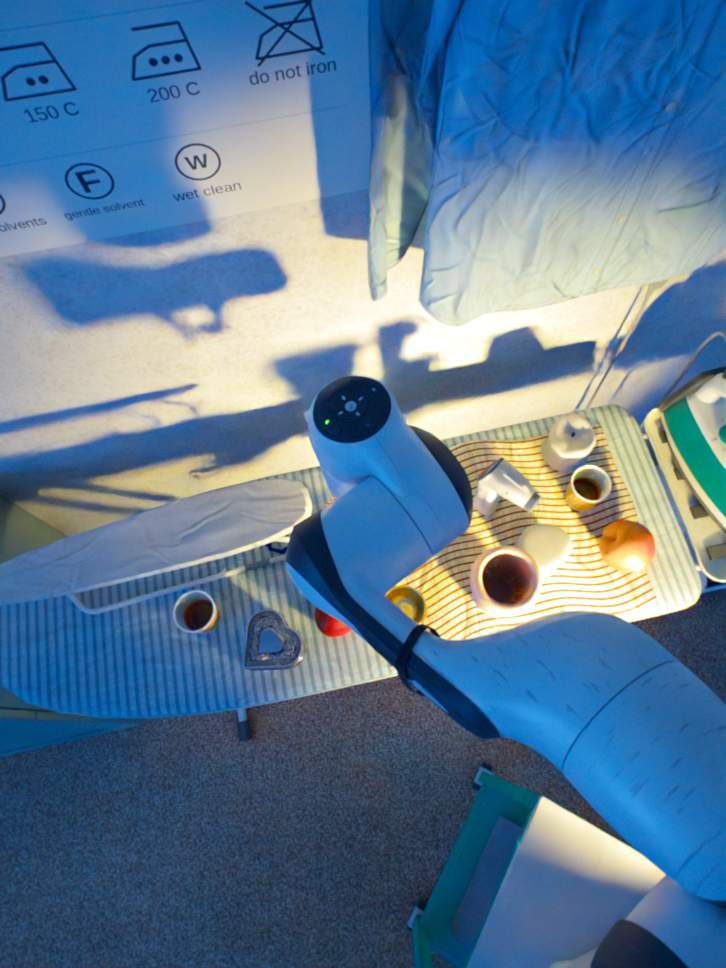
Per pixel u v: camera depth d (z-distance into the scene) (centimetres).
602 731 40.8
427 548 59.1
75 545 96.9
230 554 96.8
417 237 87.2
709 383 104.1
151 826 172.1
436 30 52.1
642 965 38.4
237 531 96.9
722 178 73.2
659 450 113.4
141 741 179.6
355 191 77.7
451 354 116.8
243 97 63.6
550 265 80.8
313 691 99.0
